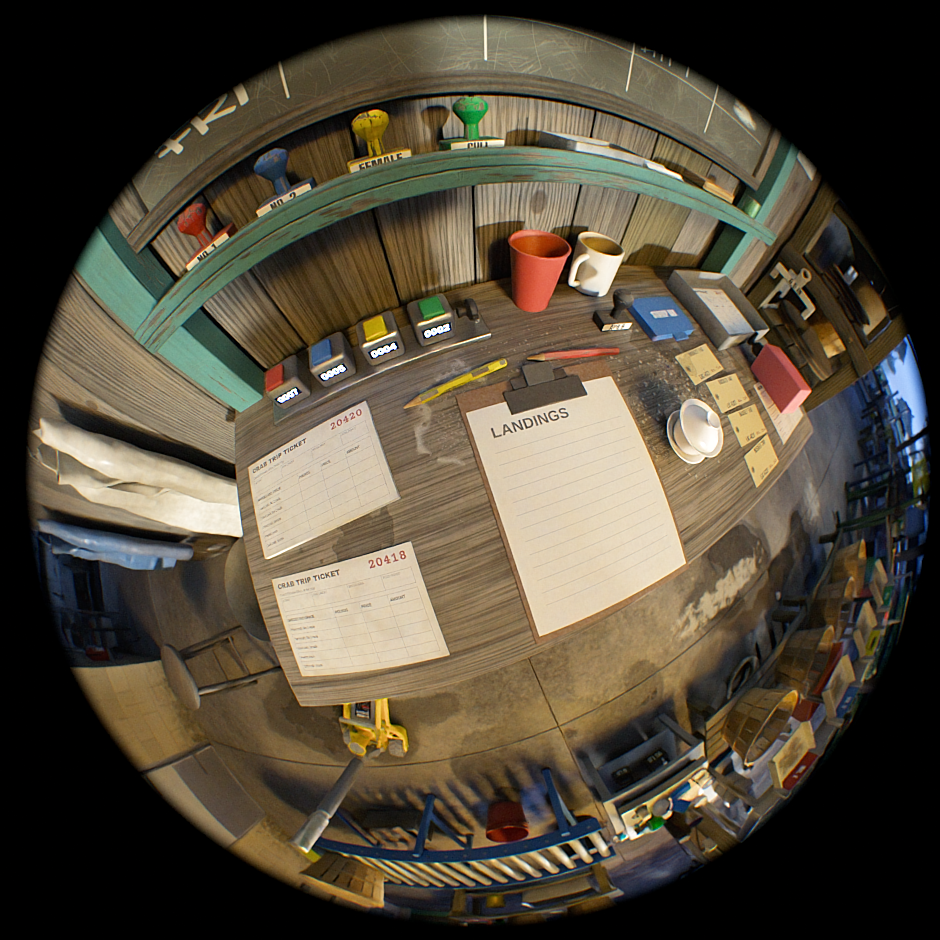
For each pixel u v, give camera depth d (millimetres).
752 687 672
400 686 265
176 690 411
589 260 341
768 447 335
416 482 329
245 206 136
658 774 517
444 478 330
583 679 1027
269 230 122
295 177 142
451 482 329
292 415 348
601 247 361
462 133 161
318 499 316
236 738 797
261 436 351
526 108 127
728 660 965
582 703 989
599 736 920
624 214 325
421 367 371
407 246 316
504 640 281
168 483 345
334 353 310
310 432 339
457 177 147
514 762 898
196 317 199
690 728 855
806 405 542
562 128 158
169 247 99
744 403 359
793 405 295
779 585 1048
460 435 344
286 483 322
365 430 338
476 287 415
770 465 326
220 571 1153
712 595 1093
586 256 332
